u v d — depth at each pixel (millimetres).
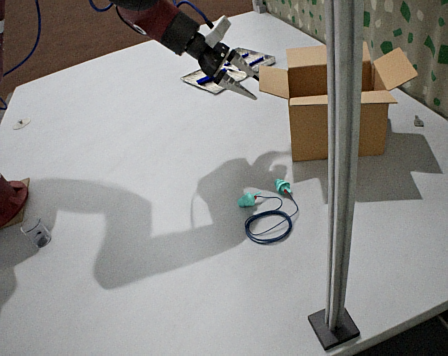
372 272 603
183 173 901
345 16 231
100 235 793
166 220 790
